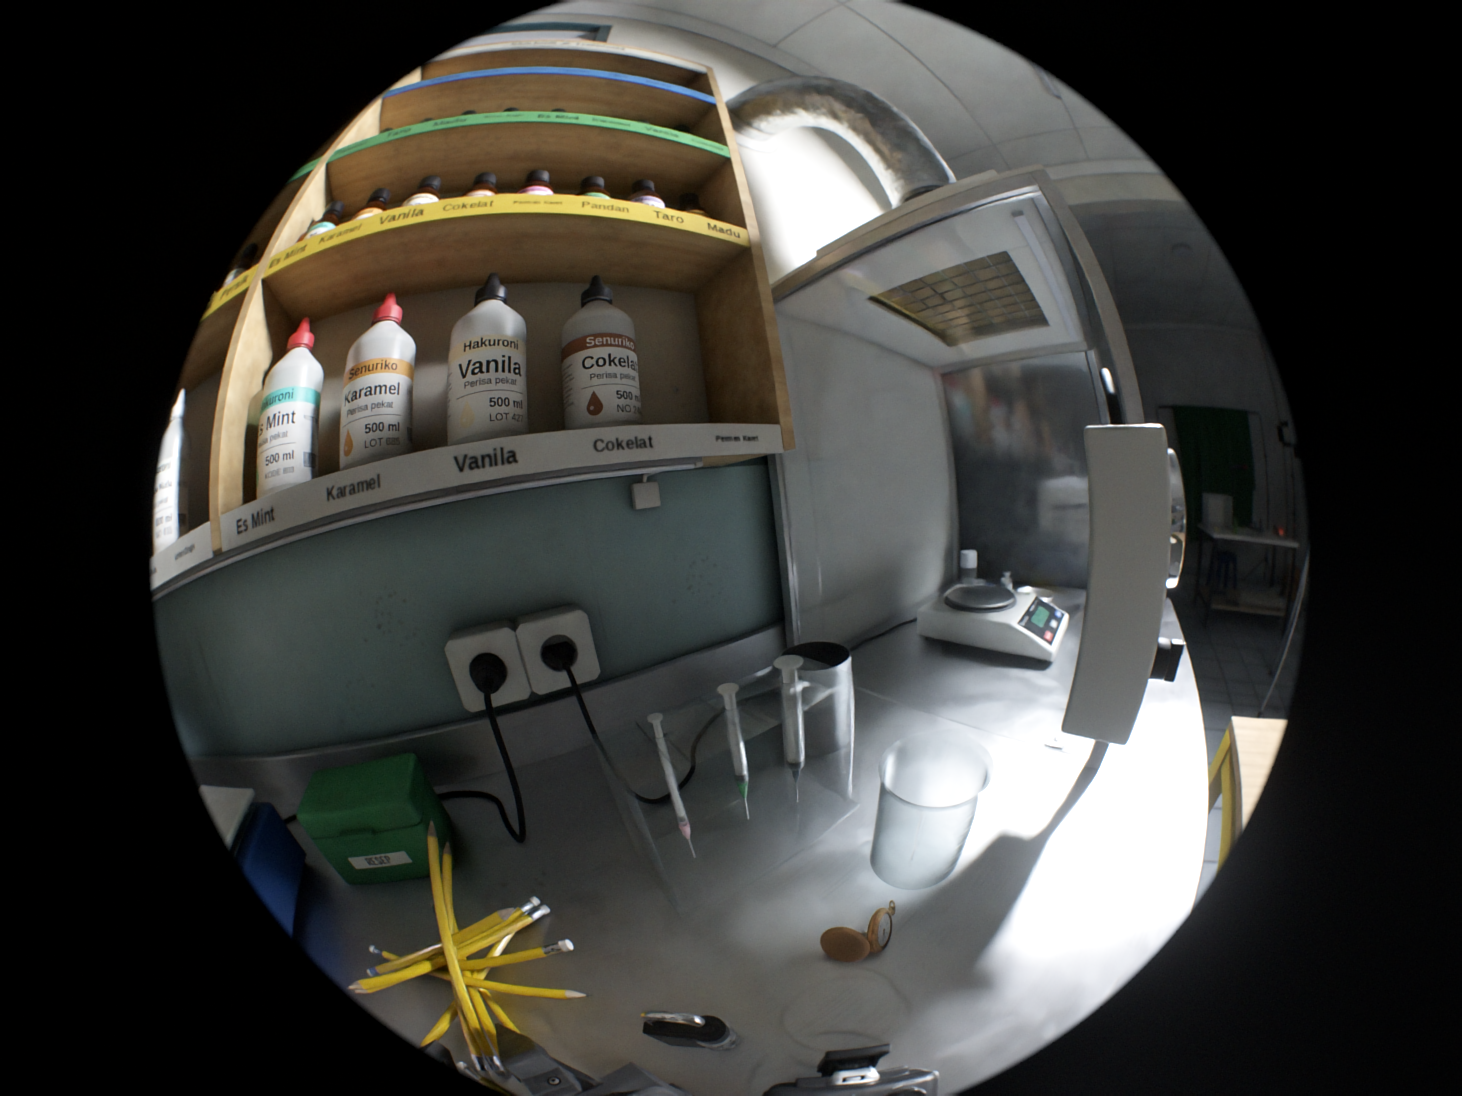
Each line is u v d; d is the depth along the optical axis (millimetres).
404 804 167
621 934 157
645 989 113
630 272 360
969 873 162
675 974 127
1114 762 184
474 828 241
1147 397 2134
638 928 164
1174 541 98
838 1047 61
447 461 209
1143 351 1956
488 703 253
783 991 110
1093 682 142
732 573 519
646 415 425
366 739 254
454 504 321
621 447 281
